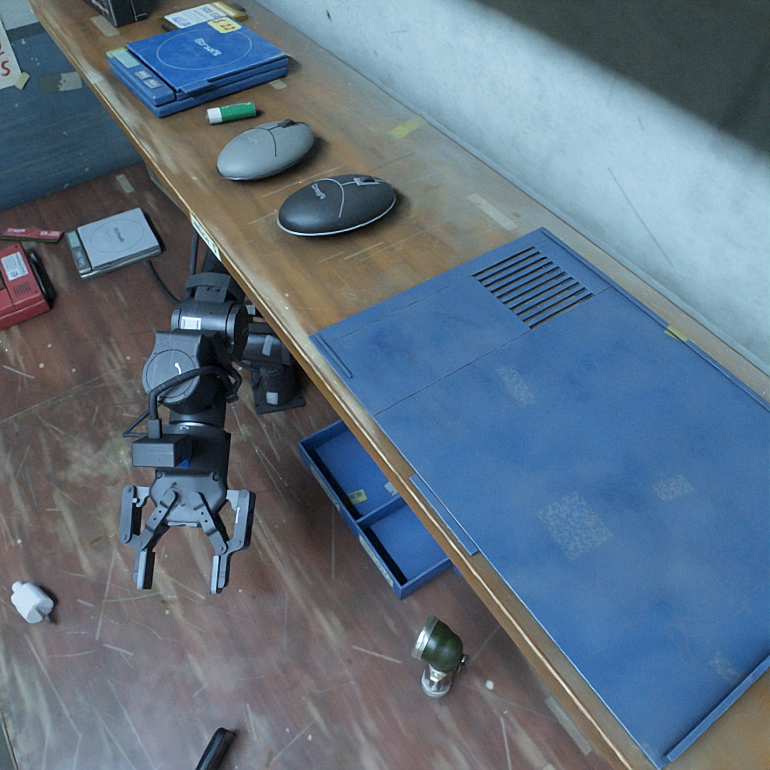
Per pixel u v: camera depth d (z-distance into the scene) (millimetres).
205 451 638
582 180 515
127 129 643
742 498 371
